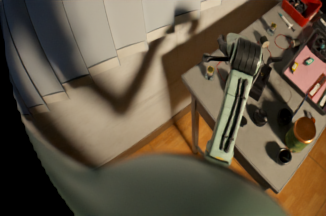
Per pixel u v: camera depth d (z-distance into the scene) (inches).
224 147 19.49
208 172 3.33
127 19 23.16
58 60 16.95
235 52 20.62
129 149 41.42
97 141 31.33
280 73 34.51
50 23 14.63
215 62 33.36
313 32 40.19
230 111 20.00
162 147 47.49
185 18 31.49
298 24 42.44
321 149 55.35
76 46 17.99
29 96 12.74
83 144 28.04
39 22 13.44
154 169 2.98
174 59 39.66
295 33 40.92
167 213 2.10
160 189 2.52
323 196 45.39
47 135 18.83
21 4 10.16
